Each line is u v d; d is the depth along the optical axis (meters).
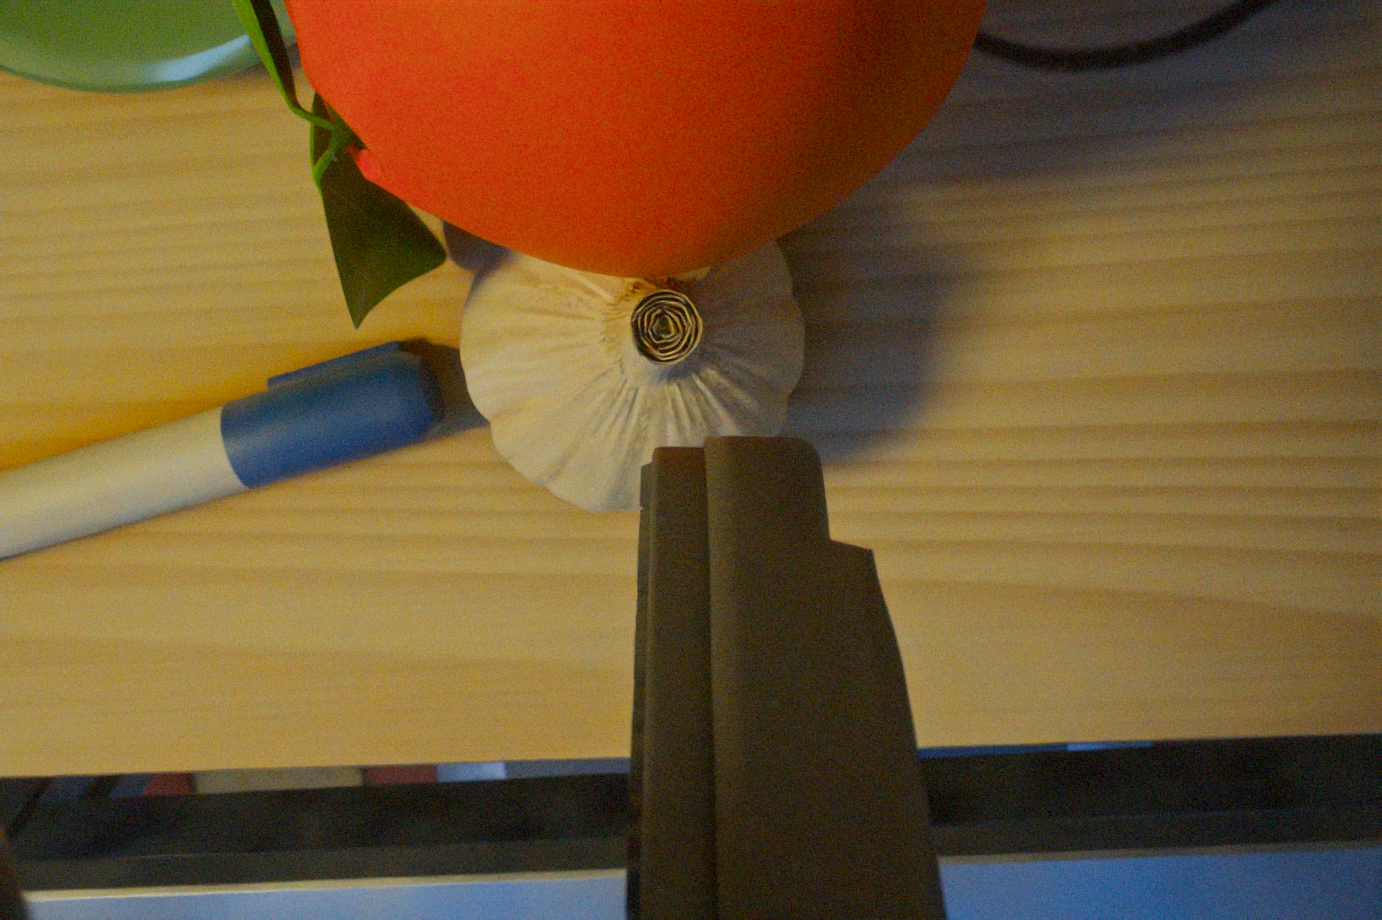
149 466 0.297
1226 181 0.268
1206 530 0.292
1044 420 0.288
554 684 0.323
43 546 0.313
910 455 0.294
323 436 0.289
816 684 0.077
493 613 0.318
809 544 0.087
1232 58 0.260
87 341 0.306
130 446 0.299
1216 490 0.289
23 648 0.336
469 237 0.288
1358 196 0.266
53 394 0.312
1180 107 0.264
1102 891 0.370
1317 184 0.266
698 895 0.067
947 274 0.280
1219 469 0.287
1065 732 0.312
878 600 0.083
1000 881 0.372
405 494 0.310
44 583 0.329
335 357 0.301
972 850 0.374
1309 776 0.388
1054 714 0.311
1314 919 0.365
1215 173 0.267
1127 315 0.279
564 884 0.389
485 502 0.309
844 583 0.084
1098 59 0.262
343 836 0.422
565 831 0.410
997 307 0.281
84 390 0.310
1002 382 0.286
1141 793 0.391
